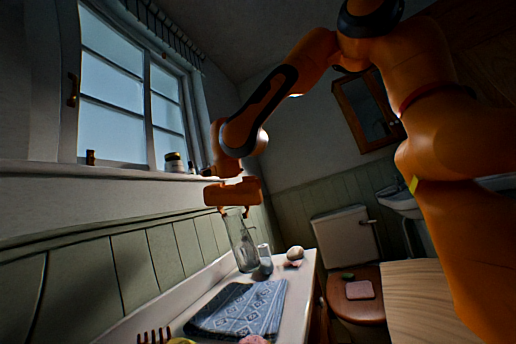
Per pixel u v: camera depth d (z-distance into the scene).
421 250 0.954
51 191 0.255
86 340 0.232
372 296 0.597
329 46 0.338
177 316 0.356
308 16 1.101
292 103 1.447
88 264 0.261
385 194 0.986
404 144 0.302
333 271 1.029
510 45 0.742
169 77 0.954
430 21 0.241
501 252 0.194
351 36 0.281
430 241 0.799
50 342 0.212
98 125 0.463
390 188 1.056
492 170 0.164
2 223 0.213
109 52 0.559
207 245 0.593
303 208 1.336
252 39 1.213
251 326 0.264
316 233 1.110
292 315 0.280
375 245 0.948
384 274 0.421
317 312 0.412
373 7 0.233
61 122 0.362
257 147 0.392
